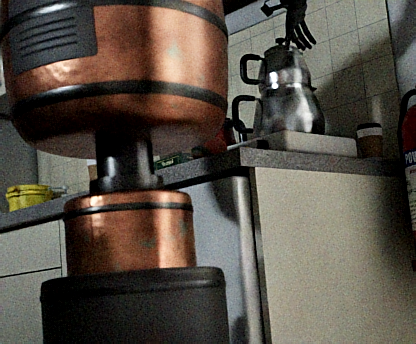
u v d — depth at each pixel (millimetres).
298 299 1704
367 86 2170
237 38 2553
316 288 1749
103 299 1203
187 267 1251
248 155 1683
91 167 2122
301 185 1778
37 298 2303
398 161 2085
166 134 1333
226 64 1398
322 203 1815
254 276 1662
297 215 1751
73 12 1229
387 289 1918
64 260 2209
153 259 1263
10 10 1299
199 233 1747
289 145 1849
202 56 1304
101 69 1218
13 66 1288
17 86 1287
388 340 1885
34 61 1253
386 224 1963
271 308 1646
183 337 1213
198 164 1760
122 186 1319
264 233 1672
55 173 3310
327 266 1787
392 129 2104
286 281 1690
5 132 3346
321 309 1747
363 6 2193
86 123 1245
